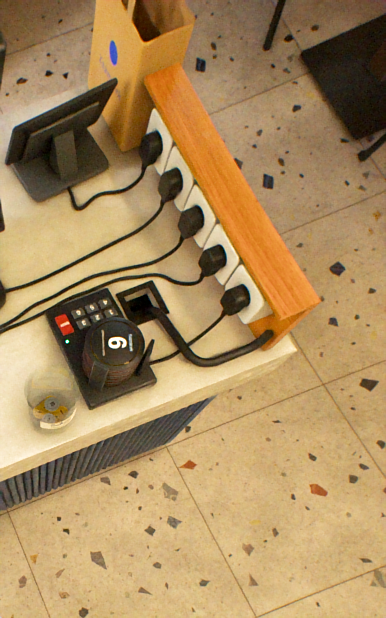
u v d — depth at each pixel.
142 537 1.758
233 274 0.880
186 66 2.287
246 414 1.876
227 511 1.782
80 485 1.806
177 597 1.708
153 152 0.950
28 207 1.052
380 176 2.134
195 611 1.696
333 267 2.032
